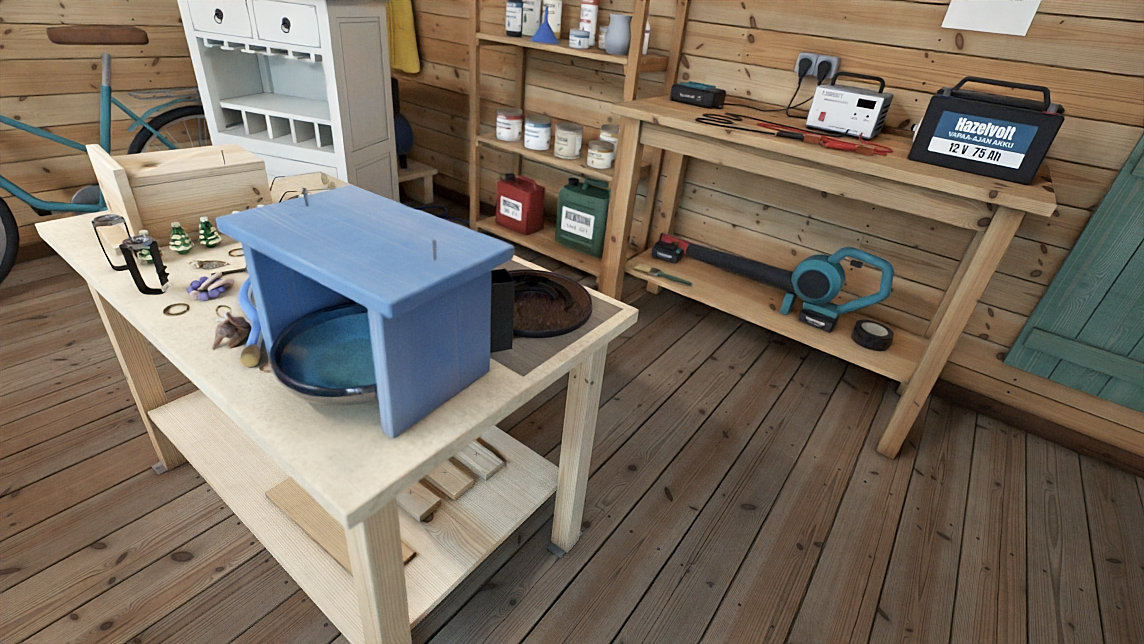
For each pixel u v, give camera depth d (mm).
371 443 653
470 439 701
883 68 1736
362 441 654
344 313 810
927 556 1373
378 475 612
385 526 682
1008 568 1365
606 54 1965
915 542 1407
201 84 1973
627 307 999
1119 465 1723
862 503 1505
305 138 2072
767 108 1989
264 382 728
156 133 2084
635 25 1835
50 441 1422
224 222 666
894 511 1490
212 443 1216
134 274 868
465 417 707
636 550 1308
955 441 1771
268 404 693
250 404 690
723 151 1662
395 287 566
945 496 1557
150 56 2268
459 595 1171
